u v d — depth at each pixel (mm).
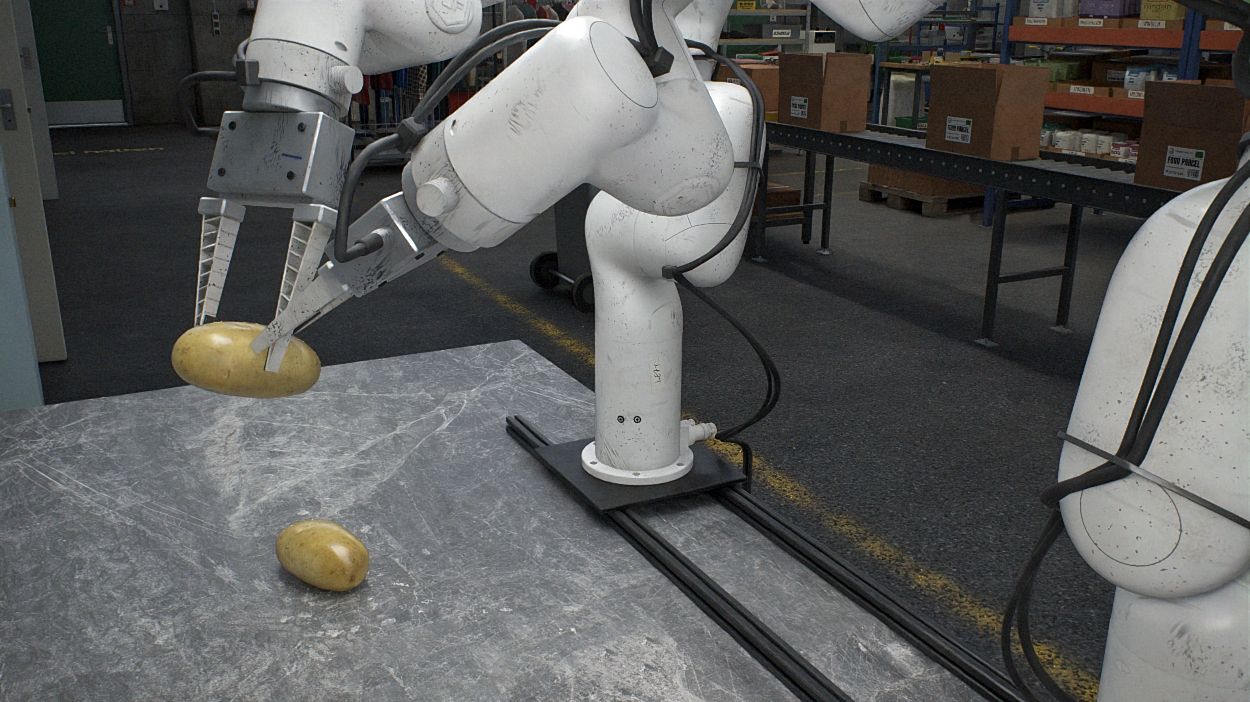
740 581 1024
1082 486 502
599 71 552
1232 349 454
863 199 8178
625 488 1156
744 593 1003
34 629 936
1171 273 469
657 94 592
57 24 12239
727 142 636
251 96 744
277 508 1163
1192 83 4067
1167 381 467
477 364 1631
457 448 1323
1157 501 490
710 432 1237
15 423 1390
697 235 1042
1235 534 477
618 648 916
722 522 1140
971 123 4779
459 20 802
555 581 1021
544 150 574
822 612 973
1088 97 6389
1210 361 461
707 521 1142
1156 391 472
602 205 1117
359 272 633
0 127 4095
